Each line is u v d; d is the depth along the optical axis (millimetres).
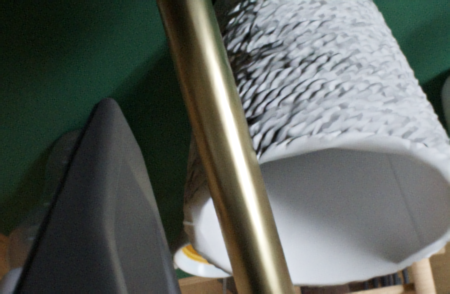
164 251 60
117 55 231
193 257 334
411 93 125
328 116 107
